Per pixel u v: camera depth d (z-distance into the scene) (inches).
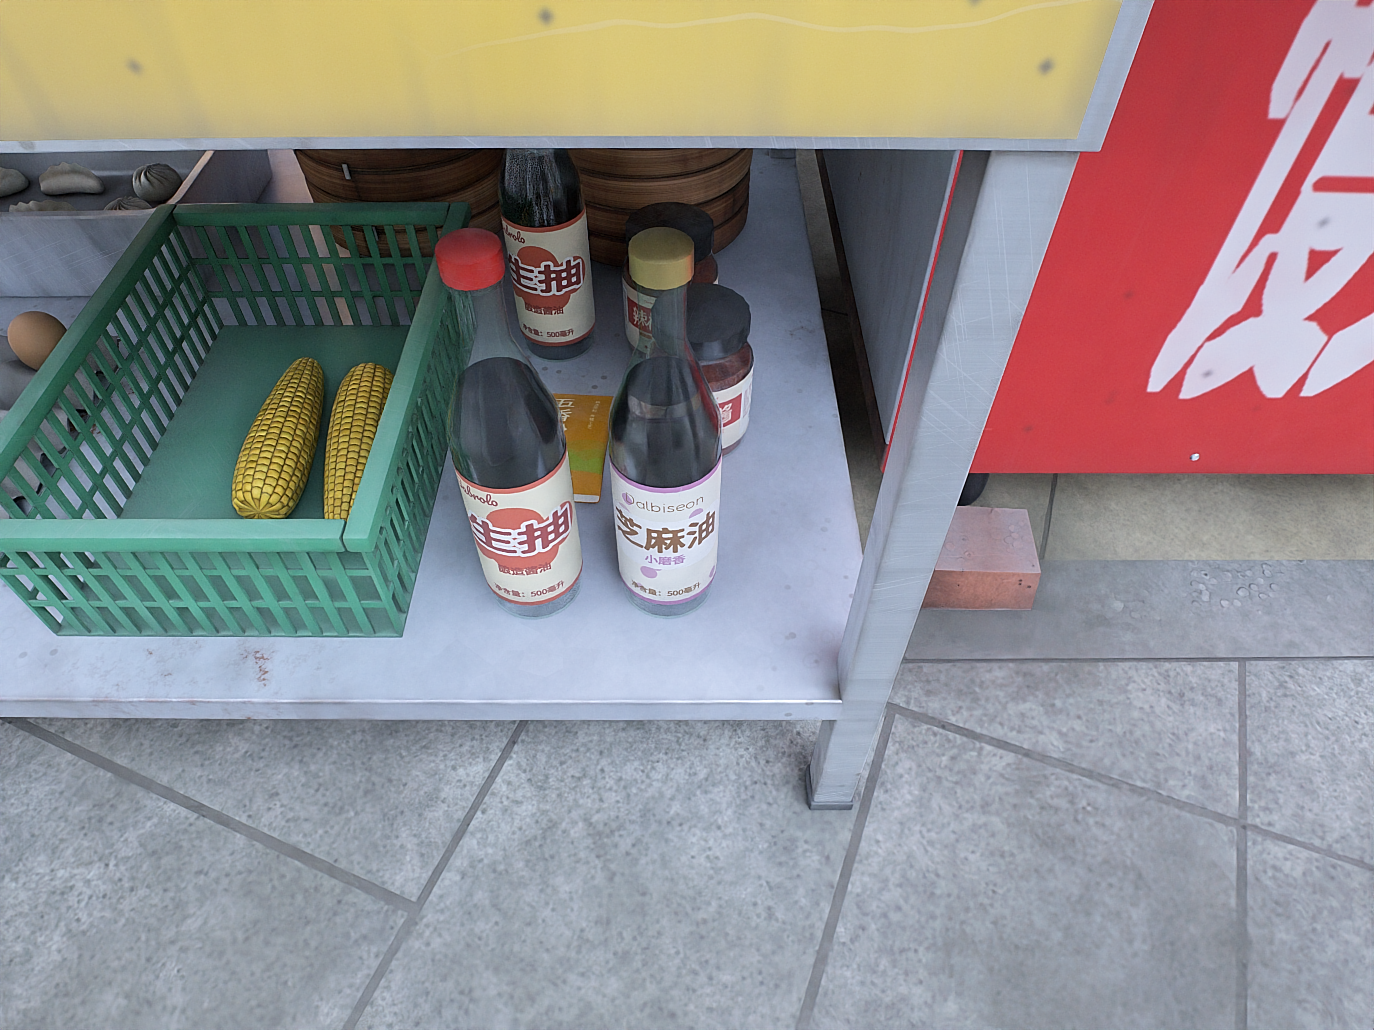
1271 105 19.91
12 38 9.91
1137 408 27.03
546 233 26.62
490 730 28.87
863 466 36.73
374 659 22.84
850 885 25.75
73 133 10.77
